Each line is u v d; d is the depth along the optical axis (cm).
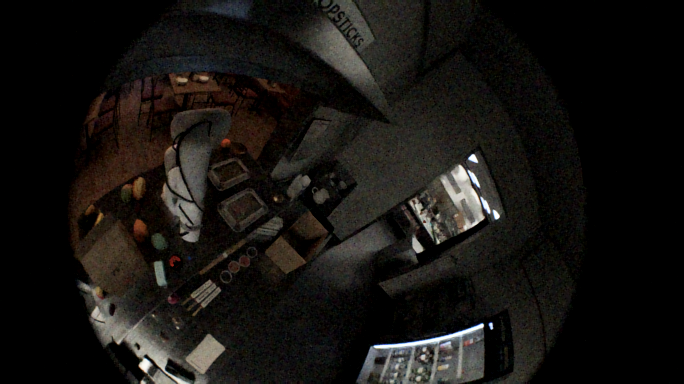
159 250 37.0
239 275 74.5
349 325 195.1
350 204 220.7
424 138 144.7
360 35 15.4
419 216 411.1
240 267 77.2
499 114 83.9
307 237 110.3
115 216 23.1
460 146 128.1
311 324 164.6
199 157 23.9
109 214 11.1
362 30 14.3
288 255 82.1
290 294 171.3
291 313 158.4
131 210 31.0
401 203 188.1
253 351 108.1
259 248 90.9
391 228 451.8
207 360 37.8
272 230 95.1
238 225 65.7
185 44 8.3
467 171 455.1
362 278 264.2
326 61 8.7
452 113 116.8
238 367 88.0
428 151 148.5
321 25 5.0
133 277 22.0
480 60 55.7
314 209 119.3
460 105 107.6
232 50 17.9
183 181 26.1
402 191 181.9
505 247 132.7
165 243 37.6
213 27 9.2
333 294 209.5
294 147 91.4
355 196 212.4
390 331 214.8
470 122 110.2
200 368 32.5
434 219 666.8
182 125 20.6
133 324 14.4
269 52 24.9
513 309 74.2
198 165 25.2
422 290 226.5
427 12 19.3
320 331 165.6
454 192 519.5
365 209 214.0
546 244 66.0
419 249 280.3
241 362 93.4
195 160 23.6
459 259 177.3
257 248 90.0
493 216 372.9
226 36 13.3
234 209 66.2
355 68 11.5
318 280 207.0
